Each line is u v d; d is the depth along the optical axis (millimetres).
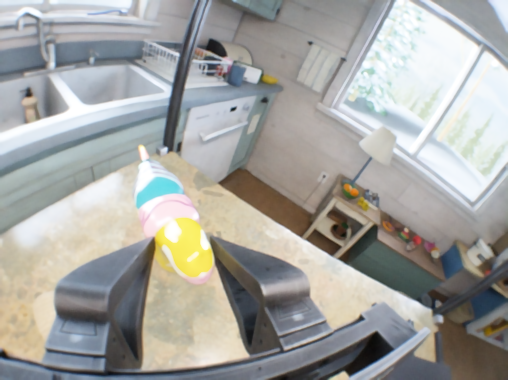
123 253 76
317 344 52
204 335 314
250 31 1580
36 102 472
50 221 310
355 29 1277
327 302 475
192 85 914
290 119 1752
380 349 54
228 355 300
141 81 831
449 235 1509
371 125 1598
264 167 2042
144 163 165
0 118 379
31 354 122
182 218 122
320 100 1592
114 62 810
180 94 572
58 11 502
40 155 357
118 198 457
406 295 1297
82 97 711
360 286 553
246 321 84
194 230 114
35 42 446
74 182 503
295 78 1531
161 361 242
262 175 2076
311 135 1731
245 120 1458
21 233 247
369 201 1464
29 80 442
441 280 1231
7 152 245
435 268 1304
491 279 395
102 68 735
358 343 58
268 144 1928
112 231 386
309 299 70
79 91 683
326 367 61
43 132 338
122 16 743
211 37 1431
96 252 332
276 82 1549
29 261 226
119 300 52
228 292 99
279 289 67
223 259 104
